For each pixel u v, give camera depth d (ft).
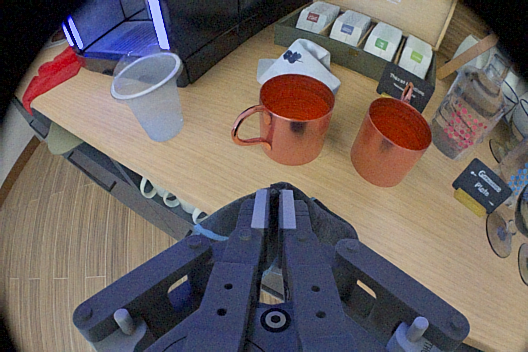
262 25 1.458
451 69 1.312
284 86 0.996
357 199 1.049
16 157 4.252
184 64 1.095
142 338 0.214
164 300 0.262
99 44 1.284
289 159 1.046
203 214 1.953
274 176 1.076
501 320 0.837
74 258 3.843
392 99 0.923
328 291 0.225
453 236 1.000
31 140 4.570
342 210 1.028
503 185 0.848
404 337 0.220
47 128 2.425
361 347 0.194
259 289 0.331
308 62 1.112
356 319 0.300
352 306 0.307
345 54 1.285
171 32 0.872
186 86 1.220
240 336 0.181
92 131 1.178
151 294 0.243
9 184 4.273
